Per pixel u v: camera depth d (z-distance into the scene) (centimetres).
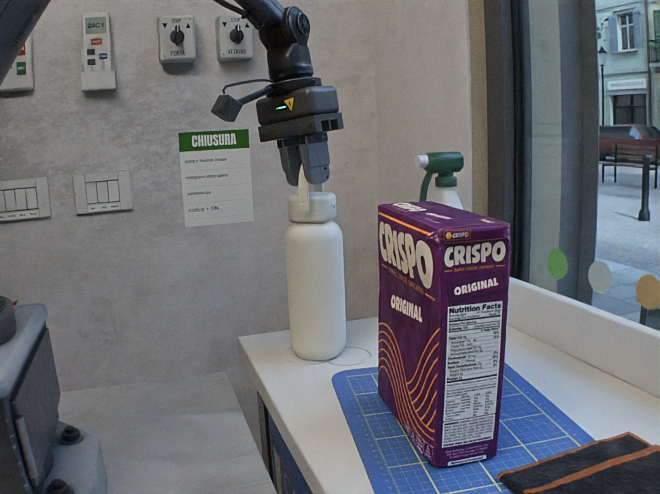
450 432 45.6
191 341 123.2
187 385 74.5
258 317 127.3
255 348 78.0
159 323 120.3
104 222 113.1
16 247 108.1
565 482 41.2
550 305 72.2
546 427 51.6
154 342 120.6
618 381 60.3
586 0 98.8
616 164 1168.9
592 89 101.5
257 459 56.1
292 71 64.8
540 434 50.4
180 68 112.7
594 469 42.2
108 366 118.2
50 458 46.1
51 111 106.0
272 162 122.3
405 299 51.5
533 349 72.2
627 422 51.1
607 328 62.3
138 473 53.4
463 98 92.9
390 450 50.0
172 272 119.4
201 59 113.7
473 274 43.5
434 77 101.2
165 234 117.6
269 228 124.6
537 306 74.9
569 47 101.7
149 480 52.2
